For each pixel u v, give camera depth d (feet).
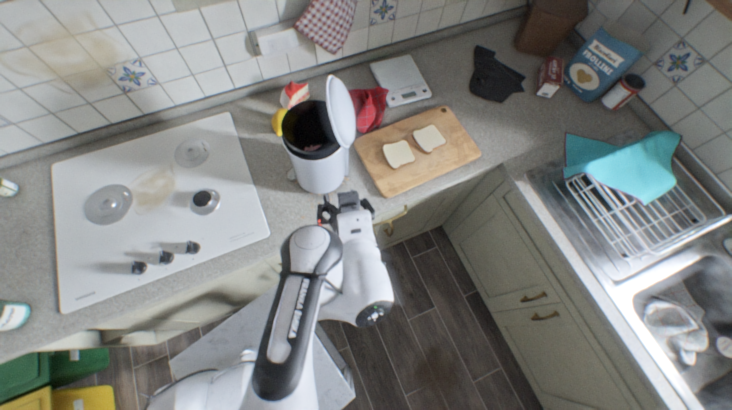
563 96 3.904
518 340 4.806
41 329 2.700
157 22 2.687
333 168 2.820
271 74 3.640
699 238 3.232
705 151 3.361
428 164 3.393
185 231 3.062
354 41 3.706
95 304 2.792
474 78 3.938
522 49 4.129
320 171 2.765
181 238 3.033
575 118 3.775
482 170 3.461
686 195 3.326
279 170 3.375
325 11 2.990
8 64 2.519
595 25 3.929
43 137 3.186
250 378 1.227
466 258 5.432
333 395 2.984
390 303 1.715
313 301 1.382
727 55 2.956
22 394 4.159
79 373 4.575
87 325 2.738
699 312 3.421
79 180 3.238
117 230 3.044
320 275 1.426
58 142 3.277
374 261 1.841
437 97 3.836
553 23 3.709
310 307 1.360
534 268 3.783
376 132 3.535
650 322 3.328
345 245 1.955
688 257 3.127
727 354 3.100
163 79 3.161
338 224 1.938
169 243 3.010
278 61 3.523
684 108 3.397
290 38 3.195
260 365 1.205
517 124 3.713
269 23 3.095
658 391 2.662
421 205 4.099
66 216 3.083
